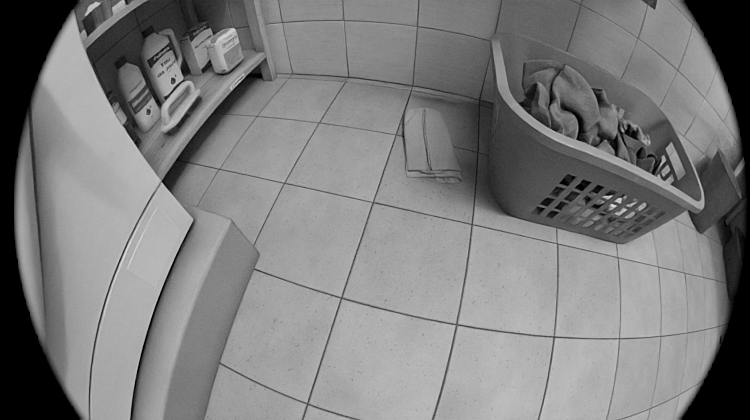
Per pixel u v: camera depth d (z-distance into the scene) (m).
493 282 0.489
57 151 0.113
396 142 0.675
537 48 0.509
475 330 0.443
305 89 0.807
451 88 0.776
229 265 0.415
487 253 0.521
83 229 0.167
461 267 0.508
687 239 0.501
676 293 0.415
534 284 0.482
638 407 0.279
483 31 0.591
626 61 0.458
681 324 0.359
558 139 0.312
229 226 0.402
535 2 0.465
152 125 0.580
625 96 0.483
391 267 0.510
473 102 0.770
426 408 0.373
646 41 0.365
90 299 0.172
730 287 0.308
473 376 0.399
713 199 0.396
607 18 0.395
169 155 0.514
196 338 0.333
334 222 0.560
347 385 0.396
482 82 0.725
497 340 0.431
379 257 0.521
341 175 0.622
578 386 0.357
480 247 0.528
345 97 0.776
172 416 0.243
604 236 0.507
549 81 0.416
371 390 0.392
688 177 0.329
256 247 0.529
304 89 0.807
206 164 0.652
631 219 0.411
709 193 0.418
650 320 0.397
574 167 0.360
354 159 0.646
